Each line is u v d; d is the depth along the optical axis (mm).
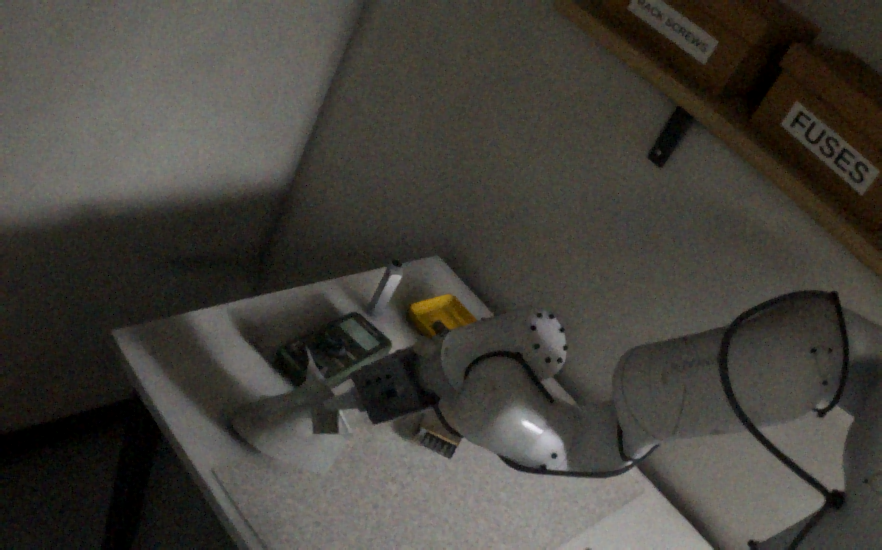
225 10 1413
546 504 1213
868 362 659
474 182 1501
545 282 1436
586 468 809
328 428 1029
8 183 1369
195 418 1091
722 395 626
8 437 1827
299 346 1218
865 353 660
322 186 1795
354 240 1756
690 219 1226
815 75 851
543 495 1224
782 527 1204
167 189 1639
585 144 1327
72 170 1447
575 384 1432
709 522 1294
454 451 1188
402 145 1607
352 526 1060
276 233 1944
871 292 1054
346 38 1649
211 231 1814
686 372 647
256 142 1706
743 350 619
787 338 607
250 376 1183
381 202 1677
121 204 1586
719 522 1281
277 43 1546
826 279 1096
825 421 1131
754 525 1237
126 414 2073
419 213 1611
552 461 808
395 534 1076
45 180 1421
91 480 1927
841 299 1086
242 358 1202
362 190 1710
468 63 1457
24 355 1697
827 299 695
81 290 1679
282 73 1611
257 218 1882
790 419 617
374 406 863
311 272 1879
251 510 1019
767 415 614
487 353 804
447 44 1481
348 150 1716
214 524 1982
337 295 1381
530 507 1197
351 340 1268
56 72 1279
